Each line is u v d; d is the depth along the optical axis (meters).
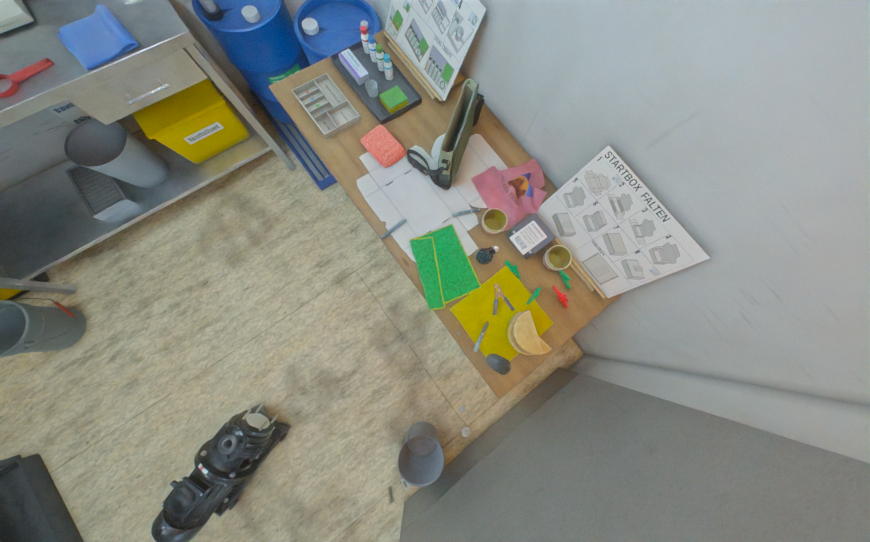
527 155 1.058
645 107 0.645
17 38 0.932
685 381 1.048
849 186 0.465
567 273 0.977
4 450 1.439
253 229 1.767
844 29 0.385
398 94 1.025
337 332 1.685
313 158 1.767
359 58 1.079
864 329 0.561
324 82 1.045
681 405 0.903
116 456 1.473
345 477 1.538
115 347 1.573
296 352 1.644
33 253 1.428
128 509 1.432
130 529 1.416
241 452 1.199
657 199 0.756
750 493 0.595
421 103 1.066
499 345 0.907
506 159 1.047
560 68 0.759
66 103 1.306
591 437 1.037
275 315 1.676
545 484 0.984
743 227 0.628
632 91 0.648
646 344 1.183
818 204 0.508
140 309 1.623
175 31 0.985
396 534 1.504
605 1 0.587
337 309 1.712
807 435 0.663
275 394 1.591
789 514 0.531
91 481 1.443
